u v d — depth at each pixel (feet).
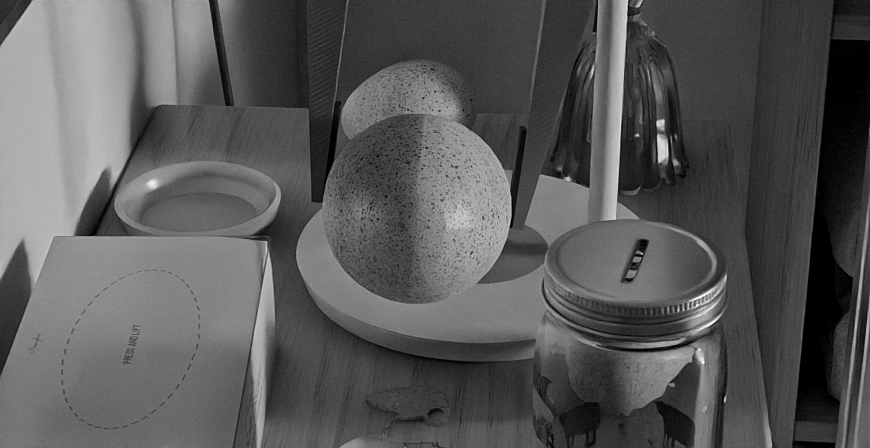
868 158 4.303
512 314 3.183
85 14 3.461
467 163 1.937
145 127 3.965
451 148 1.940
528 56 6.013
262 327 2.958
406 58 6.042
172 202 3.588
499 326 3.149
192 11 4.403
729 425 2.996
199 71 4.505
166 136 3.898
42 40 3.191
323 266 3.314
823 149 5.433
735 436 2.970
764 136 5.577
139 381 2.724
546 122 2.042
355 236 1.919
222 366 2.759
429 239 1.886
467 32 5.989
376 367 3.140
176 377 2.734
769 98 5.464
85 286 2.958
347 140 3.884
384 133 1.963
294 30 5.961
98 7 3.551
